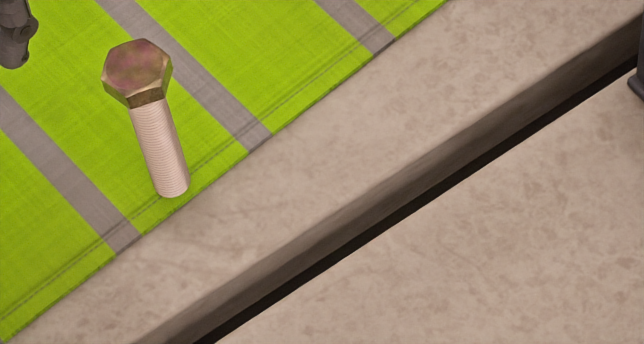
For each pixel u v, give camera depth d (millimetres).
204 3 777
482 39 758
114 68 652
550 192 716
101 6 781
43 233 722
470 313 691
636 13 760
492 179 721
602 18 759
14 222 726
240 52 762
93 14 779
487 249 705
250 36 766
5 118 754
